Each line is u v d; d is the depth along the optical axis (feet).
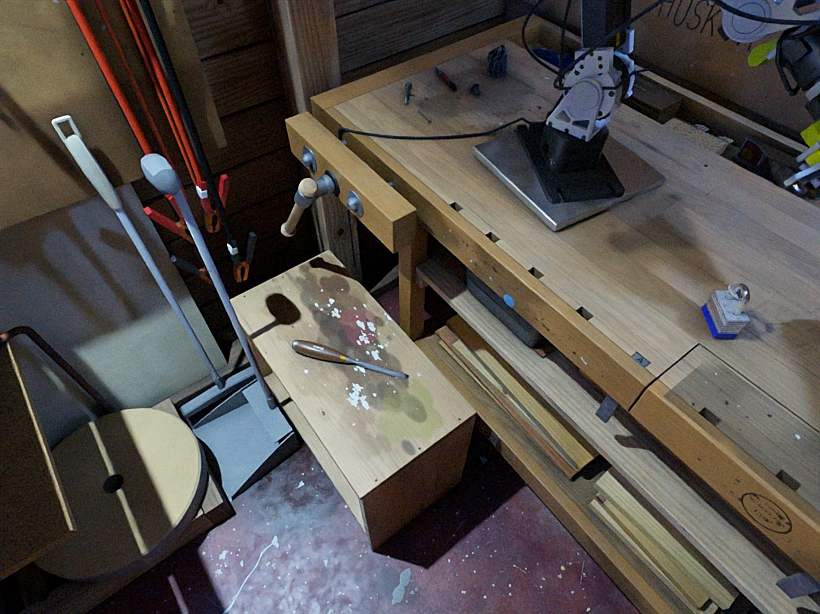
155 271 3.613
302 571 4.151
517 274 2.556
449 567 4.171
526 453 3.825
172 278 4.173
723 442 2.031
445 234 2.919
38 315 3.702
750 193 2.928
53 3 2.470
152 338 4.399
